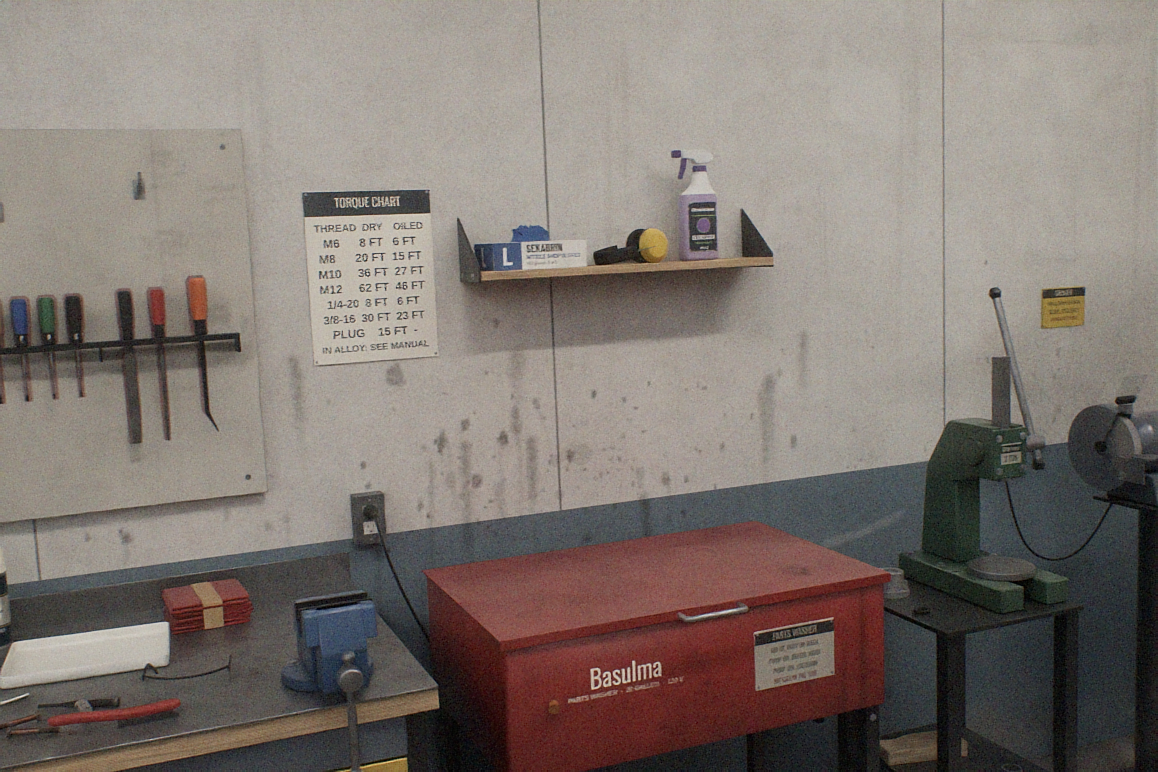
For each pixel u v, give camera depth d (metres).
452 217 2.856
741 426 3.223
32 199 2.479
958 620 2.792
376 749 2.119
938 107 3.371
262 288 2.701
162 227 2.582
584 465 3.054
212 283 2.634
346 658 1.992
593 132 2.975
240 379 2.677
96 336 2.552
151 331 2.594
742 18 3.104
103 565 2.627
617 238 3.028
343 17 2.712
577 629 2.348
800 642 2.563
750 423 3.233
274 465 2.750
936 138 3.378
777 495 3.284
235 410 2.679
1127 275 3.707
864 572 2.642
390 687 2.138
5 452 2.506
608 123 2.988
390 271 2.807
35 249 2.490
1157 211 3.730
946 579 2.992
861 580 2.602
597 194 2.995
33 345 2.507
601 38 2.959
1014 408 3.584
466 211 2.868
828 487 3.347
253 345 2.680
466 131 2.849
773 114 3.167
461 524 2.936
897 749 3.054
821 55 3.207
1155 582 3.337
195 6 2.589
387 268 2.803
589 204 2.989
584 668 2.371
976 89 3.416
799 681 2.572
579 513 3.057
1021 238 3.531
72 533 2.596
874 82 3.280
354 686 1.996
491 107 2.867
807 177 3.227
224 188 2.624
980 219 3.466
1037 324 3.587
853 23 3.236
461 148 2.848
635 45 2.996
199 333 2.587
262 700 2.102
